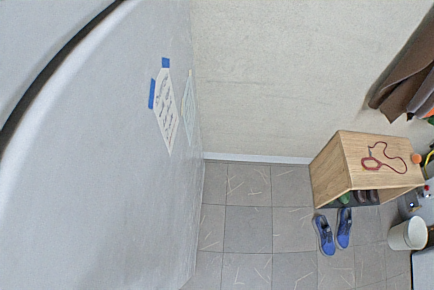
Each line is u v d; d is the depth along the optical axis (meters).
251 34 0.595
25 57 0.068
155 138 0.306
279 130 1.050
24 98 0.088
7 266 0.053
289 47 0.619
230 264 1.028
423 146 1.031
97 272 0.138
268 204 1.227
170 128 0.389
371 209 1.164
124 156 0.204
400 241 0.883
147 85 0.254
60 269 0.094
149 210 0.287
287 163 1.385
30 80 0.077
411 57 0.444
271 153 1.275
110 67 0.158
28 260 0.069
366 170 0.849
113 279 0.163
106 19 0.144
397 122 0.863
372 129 0.951
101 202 0.158
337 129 0.991
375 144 0.926
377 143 0.939
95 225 0.146
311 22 0.522
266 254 1.055
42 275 0.076
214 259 1.045
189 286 0.954
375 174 0.834
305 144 1.151
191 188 0.733
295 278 0.963
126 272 0.195
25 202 0.075
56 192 0.102
